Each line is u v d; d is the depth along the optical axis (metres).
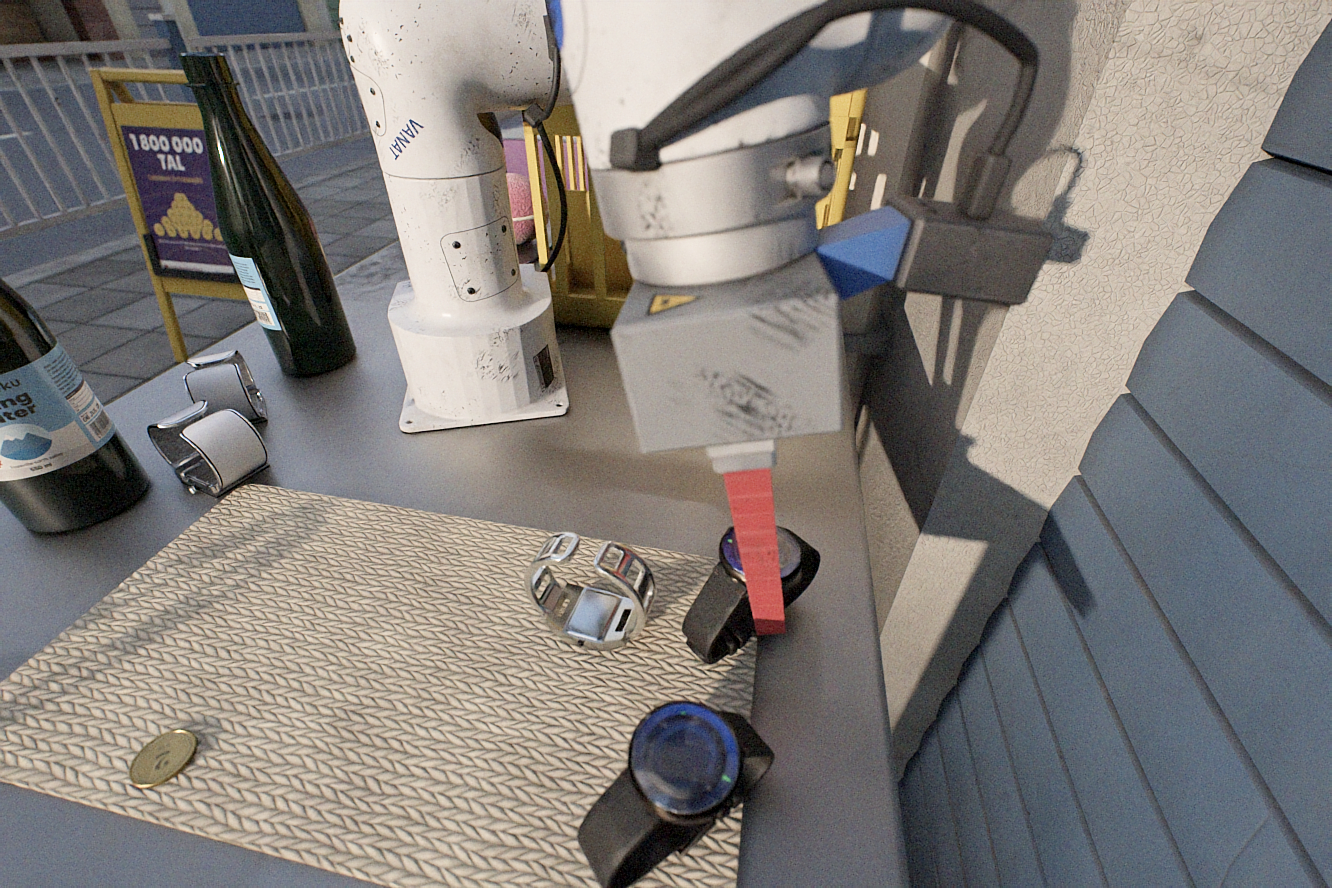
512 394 0.447
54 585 0.323
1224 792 0.323
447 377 0.426
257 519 0.362
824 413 0.169
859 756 0.255
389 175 0.373
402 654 0.288
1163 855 0.361
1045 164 0.409
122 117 1.676
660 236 0.169
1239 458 0.339
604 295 0.565
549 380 0.473
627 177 0.165
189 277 1.824
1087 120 0.364
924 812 0.761
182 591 0.317
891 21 0.157
